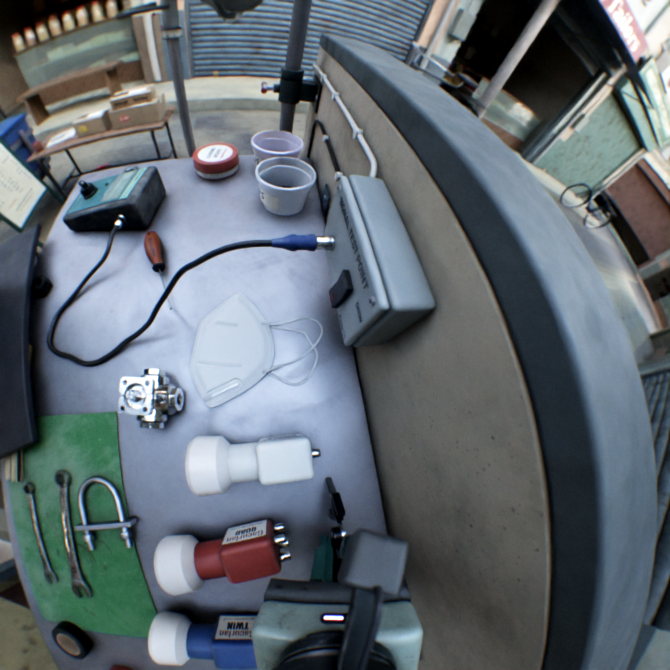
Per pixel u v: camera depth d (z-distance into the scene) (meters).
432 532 0.155
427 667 0.117
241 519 0.204
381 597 0.052
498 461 0.103
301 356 0.286
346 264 0.188
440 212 0.135
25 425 0.140
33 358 0.192
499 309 0.105
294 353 0.286
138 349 0.241
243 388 0.254
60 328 0.217
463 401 0.132
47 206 1.004
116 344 0.235
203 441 0.189
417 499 0.180
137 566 0.149
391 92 0.152
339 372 0.291
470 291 0.122
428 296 0.147
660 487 0.305
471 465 0.123
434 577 0.144
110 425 0.200
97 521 0.155
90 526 0.141
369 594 0.062
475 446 0.121
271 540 0.167
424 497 0.170
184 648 0.095
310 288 0.325
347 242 0.181
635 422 0.067
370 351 0.267
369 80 0.179
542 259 0.082
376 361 0.253
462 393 0.133
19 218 0.681
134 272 0.272
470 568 0.108
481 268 0.113
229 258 0.314
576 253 0.104
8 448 0.122
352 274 0.178
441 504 0.148
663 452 0.426
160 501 0.189
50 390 0.189
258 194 0.372
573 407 0.066
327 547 0.163
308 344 0.295
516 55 1.293
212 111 1.765
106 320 0.241
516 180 0.117
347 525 0.224
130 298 0.259
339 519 0.191
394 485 0.223
